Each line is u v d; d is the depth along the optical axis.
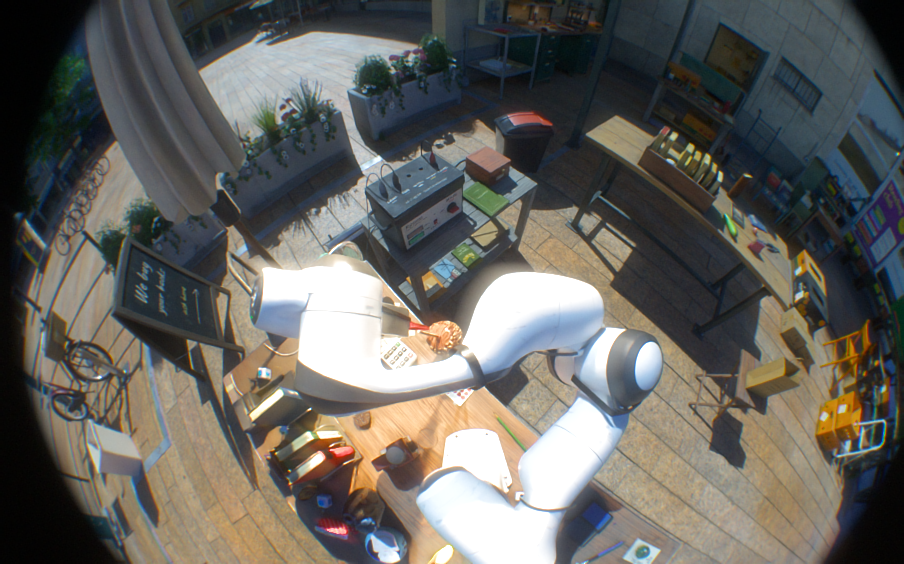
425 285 1.485
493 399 0.696
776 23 1.470
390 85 2.263
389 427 0.640
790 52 1.632
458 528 0.254
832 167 2.105
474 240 1.671
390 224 0.973
